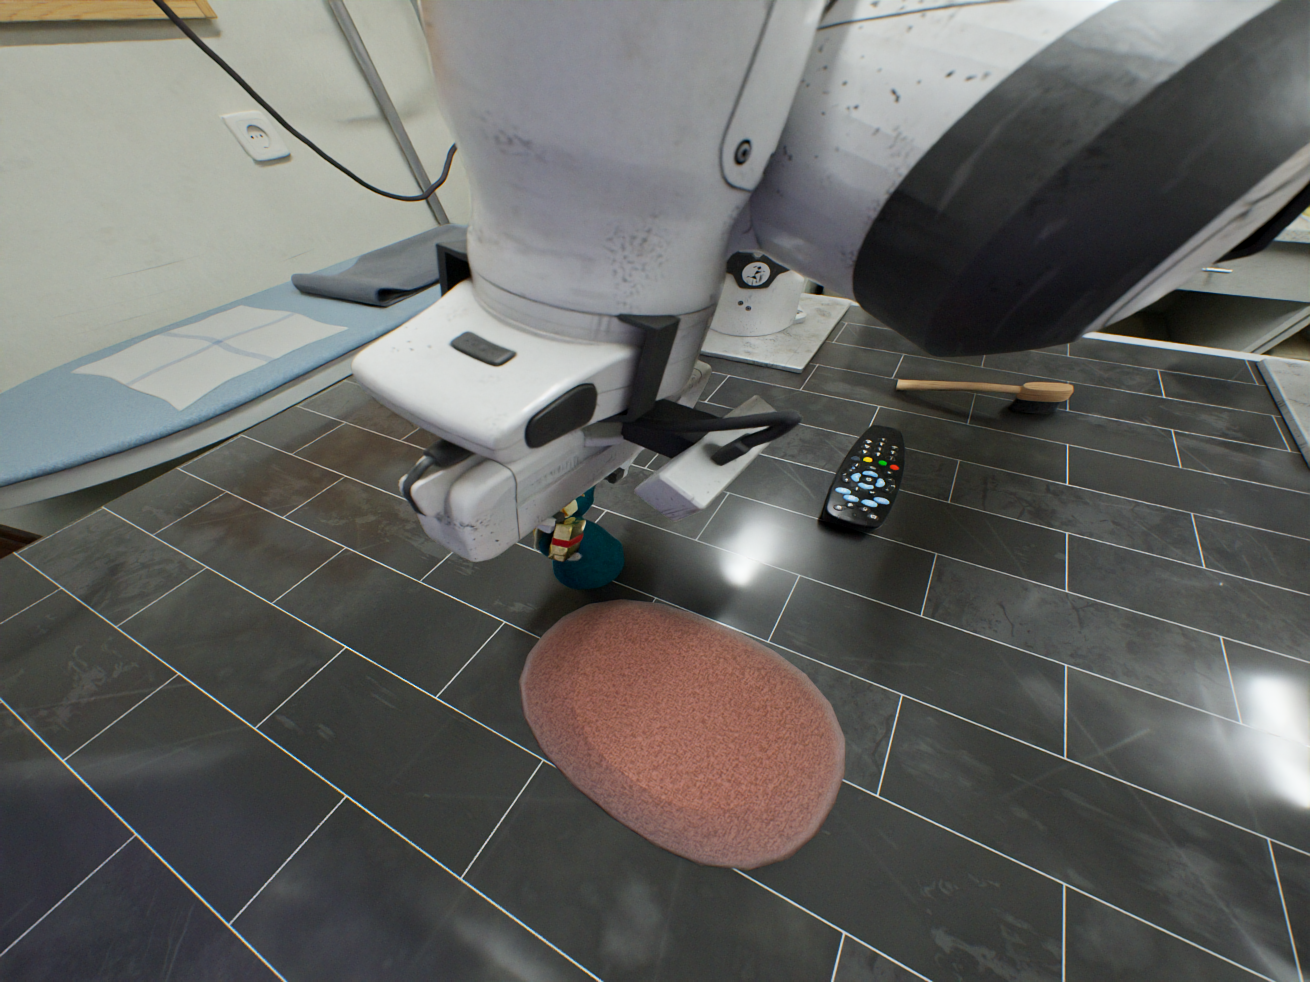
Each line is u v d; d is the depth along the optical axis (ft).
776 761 0.713
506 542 0.681
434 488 0.509
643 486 0.562
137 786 0.974
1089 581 1.217
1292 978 0.715
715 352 2.088
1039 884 0.804
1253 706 0.988
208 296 2.873
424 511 0.525
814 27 0.296
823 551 1.323
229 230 2.819
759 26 0.261
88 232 2.355
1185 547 1.279
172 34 2.304
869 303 0.447
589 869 0.845
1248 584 1.191
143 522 1.527
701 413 0.642
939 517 1.393
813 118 0.368
